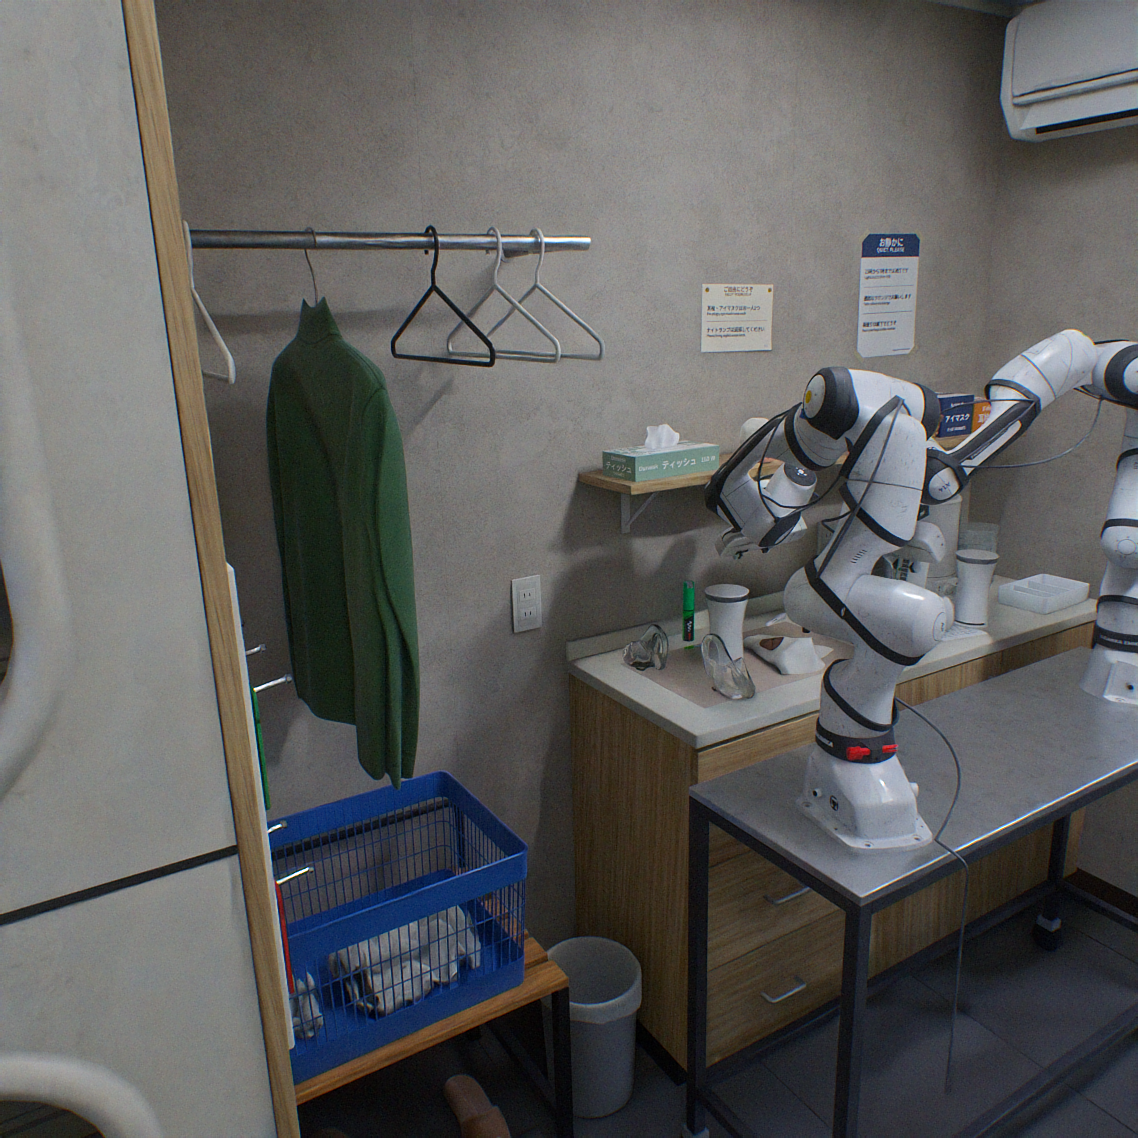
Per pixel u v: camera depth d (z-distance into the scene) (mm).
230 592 725
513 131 1777
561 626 2080
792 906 1973
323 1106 1975
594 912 2192
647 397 2066
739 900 1882
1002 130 2464
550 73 1790
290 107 1568
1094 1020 2145
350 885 1945
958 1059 2047
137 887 699
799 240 2193
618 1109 1939
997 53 2396
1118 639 1865
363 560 1324
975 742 1729
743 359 2183
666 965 1948
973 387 2630
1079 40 2059
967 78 2360
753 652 2109
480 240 1504
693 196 2016
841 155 2203
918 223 2381
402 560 1302
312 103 1584
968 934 2148
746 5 1981
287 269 1620
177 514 657
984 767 1637
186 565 667
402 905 1485
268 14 1521
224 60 1503
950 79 2331
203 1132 771
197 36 1476
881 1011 2192
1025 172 2429
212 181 1531
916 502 1398
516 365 1885
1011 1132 1865
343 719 1636
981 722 1810
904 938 2214
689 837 1623
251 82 1529
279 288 1620
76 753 657
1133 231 2226
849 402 1430
